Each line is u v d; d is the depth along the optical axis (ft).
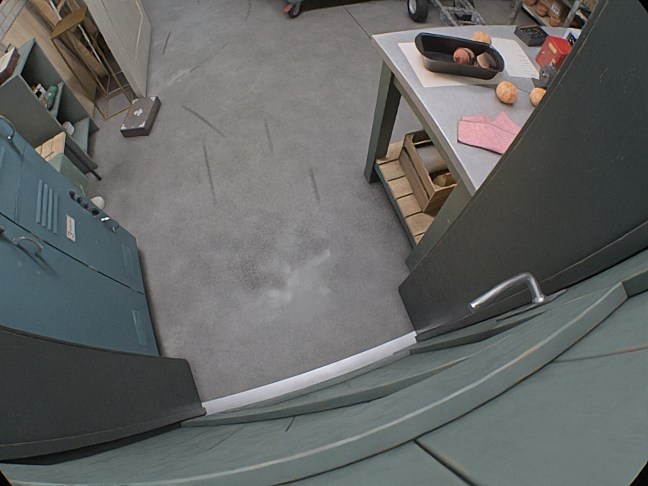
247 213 5.533
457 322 3.148
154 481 0.623
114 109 6.558
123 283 4.110
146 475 0.699
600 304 0.752
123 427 2.320
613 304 0.749
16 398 1.300
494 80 2.963
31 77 4.240
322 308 4.981
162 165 5.923
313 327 4.884
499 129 2.664
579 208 1.331
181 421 3.567
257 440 0.995
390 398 1.001
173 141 6.114
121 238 4.474
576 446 0.281
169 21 7.768
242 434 1.696
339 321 4.909
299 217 5.493
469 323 2.886
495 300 2.408
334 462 0.651
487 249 2.336
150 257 5.287
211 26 7.492
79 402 1.945
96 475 0.724
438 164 4.593
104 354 2.614
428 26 7.367
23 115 3.909
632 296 0.746
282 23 7.389
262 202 5.598
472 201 2.377
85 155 5.509
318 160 5.866
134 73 5.933
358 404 1.548
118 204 5.659
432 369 1.294
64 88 4.934
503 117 2.742
